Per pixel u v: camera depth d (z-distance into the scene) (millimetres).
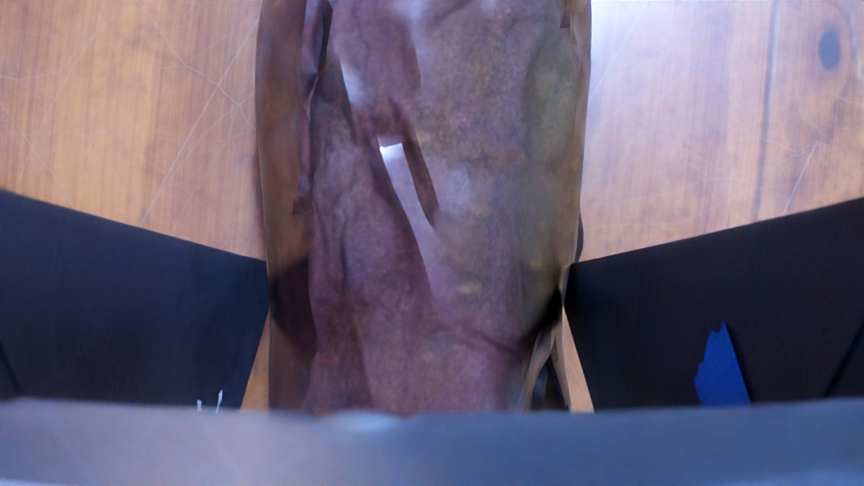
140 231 68
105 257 59
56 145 160
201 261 89
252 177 161
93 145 160
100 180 160
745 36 158
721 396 64
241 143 160
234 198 161
